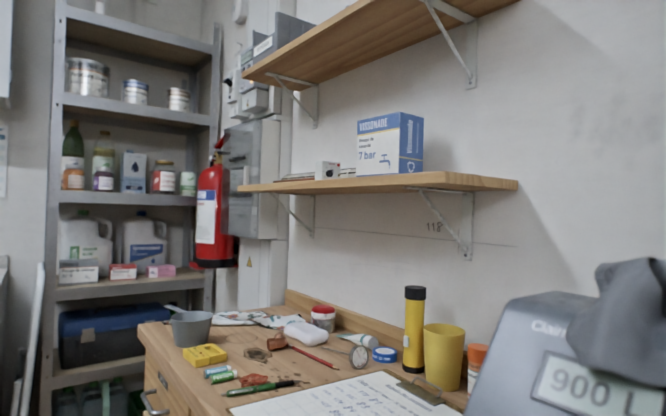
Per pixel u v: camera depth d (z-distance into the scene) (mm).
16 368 1636
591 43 611
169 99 1814
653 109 547
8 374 1669
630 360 354
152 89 1985
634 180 562
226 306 1727
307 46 928
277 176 1291
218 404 630
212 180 1517
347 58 994
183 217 2080
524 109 692
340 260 1095
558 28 651
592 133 606
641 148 556
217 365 784
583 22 621
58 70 1464
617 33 584
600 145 597
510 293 703
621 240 572
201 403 637
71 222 1658
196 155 2116
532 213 676
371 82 1015
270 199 1277
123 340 1653
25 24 1689
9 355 1670
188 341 870
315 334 913
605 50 596
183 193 1811
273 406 620
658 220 539
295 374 753
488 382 434
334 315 1019
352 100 1074
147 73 1970
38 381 1729
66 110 1747
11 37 1502
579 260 615
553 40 657
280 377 738
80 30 1681
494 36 743
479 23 769
